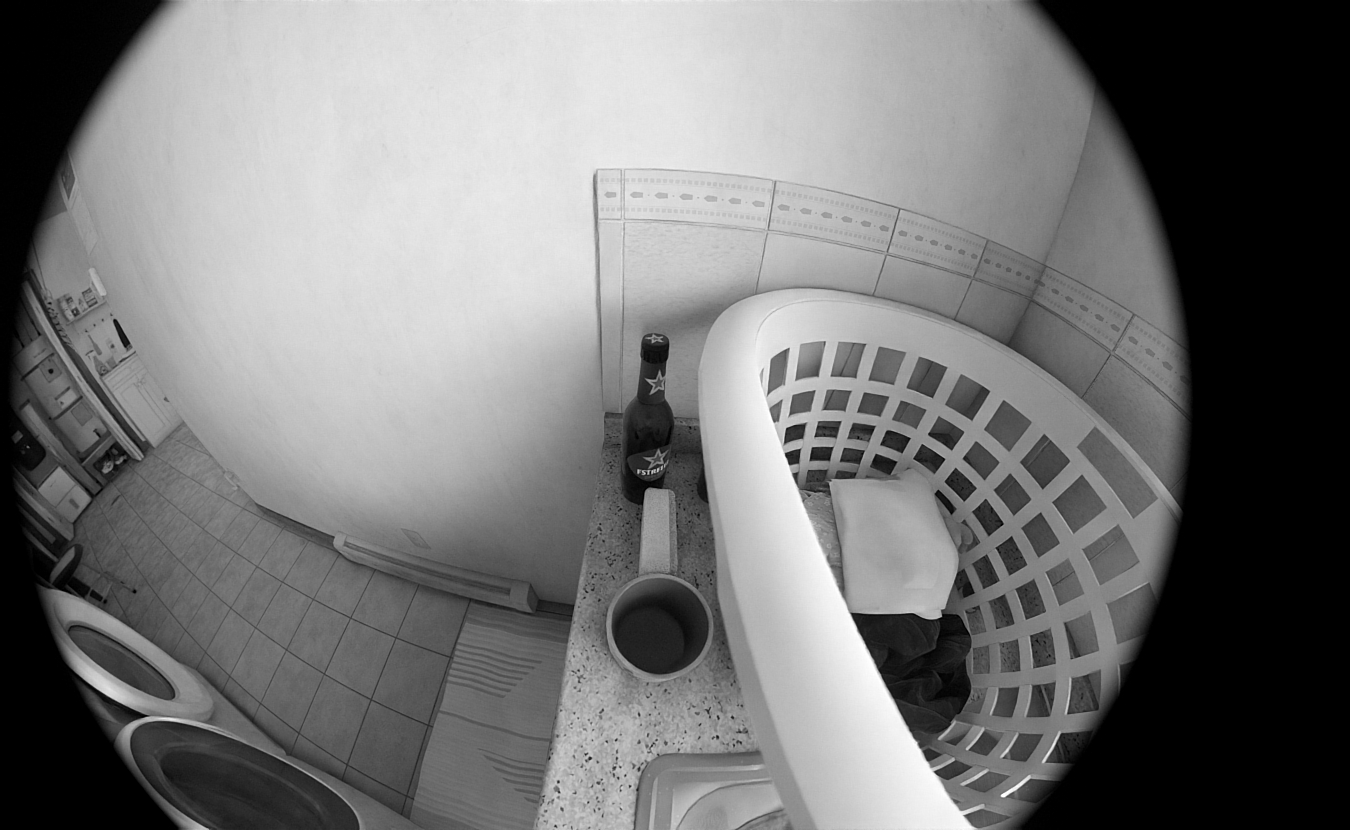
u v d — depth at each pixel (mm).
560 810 162
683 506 411
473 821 519
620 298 360
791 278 312
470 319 410
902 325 271
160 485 1359
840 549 258
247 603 930
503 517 734
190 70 153
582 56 212
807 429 341
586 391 461
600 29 194
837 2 136
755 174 260
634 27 190
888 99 179
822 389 319
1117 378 118
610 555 361
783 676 63
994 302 256
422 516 820
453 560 1007
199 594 882
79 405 994
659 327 375
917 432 298
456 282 378
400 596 1095
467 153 279
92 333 1034
